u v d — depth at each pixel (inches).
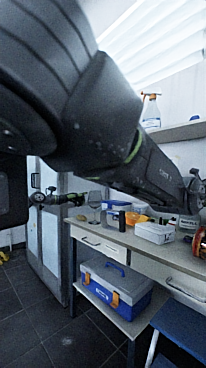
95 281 35.34
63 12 3.19
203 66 30.12
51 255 47.04
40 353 33.54
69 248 43.62
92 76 3.83
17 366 31.20
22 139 3.74
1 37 2.49
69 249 43.66
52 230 45.26
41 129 3.49
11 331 38.16
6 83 2.72
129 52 44.28
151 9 39.29
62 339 36.46
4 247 76.62
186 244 24.70
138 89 43.52
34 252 57.90
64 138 4.09
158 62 38.37
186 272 18.25
